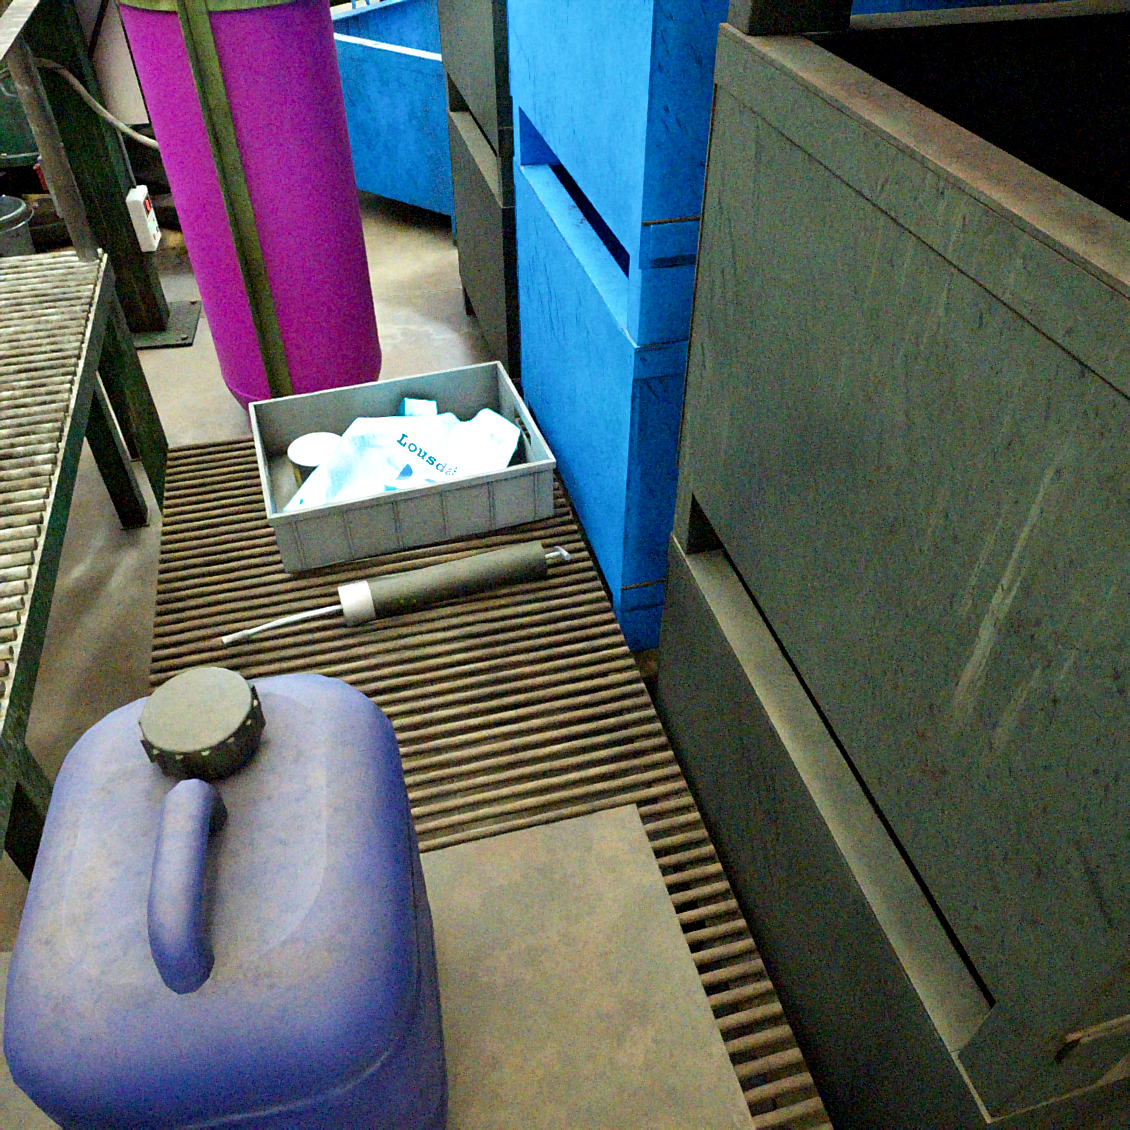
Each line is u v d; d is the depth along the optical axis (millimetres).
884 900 801
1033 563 526
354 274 2042
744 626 1040
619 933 726
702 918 1066
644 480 1283
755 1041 964
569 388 1519
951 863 664
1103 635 484
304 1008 414
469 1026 674
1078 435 476
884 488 663
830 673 797
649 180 1006
